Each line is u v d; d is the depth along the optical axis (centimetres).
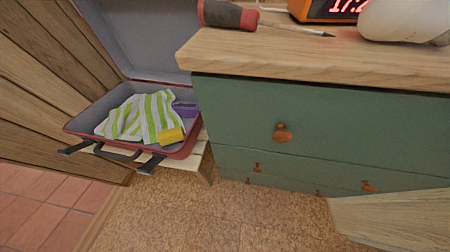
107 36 45.4
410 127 17.3
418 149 20.9
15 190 76.7
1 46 32.3
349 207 58.1
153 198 73.5
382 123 17.6
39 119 40.0
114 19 43.4
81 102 49.8
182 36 43.0
